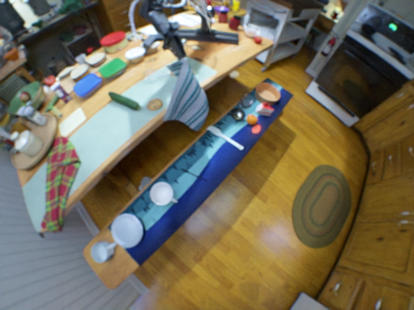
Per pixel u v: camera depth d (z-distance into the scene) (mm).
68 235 717
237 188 1221
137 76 662
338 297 639
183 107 625
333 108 1492
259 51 788
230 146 857
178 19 964
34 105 537
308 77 1860
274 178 1257
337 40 1284
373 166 1103
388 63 780
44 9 947
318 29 1988
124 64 647
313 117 1548
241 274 963
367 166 1318
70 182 451
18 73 694
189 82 517
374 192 954
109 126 546
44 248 497
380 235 678
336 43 1317
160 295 887
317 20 1622
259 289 911
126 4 1421
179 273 963
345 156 1363
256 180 1249
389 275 472
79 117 567
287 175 1269
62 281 449
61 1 1057
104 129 541
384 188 867
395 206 688
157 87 626
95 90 632
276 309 837
